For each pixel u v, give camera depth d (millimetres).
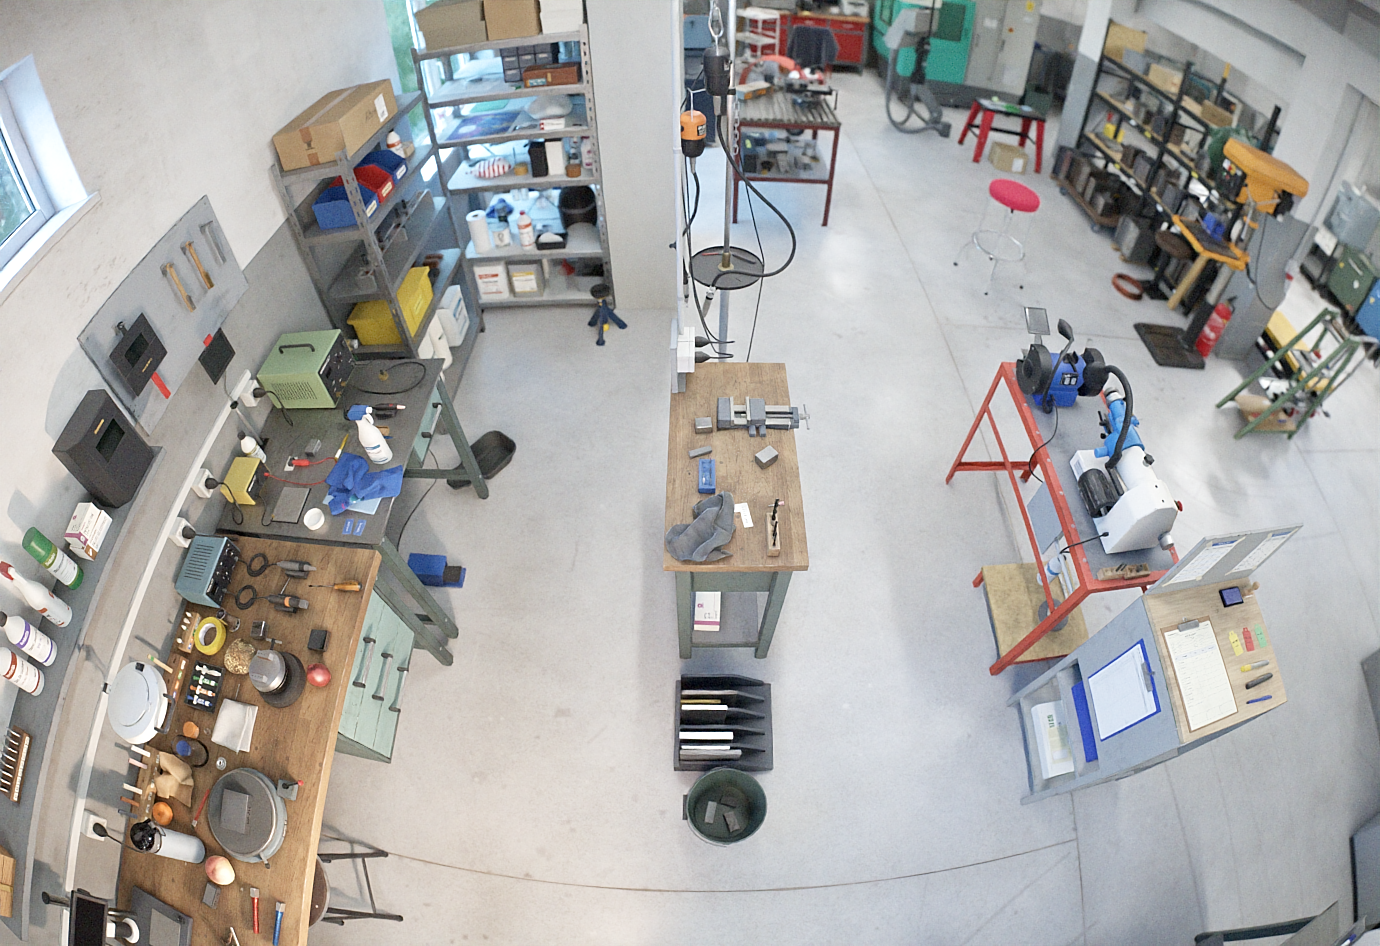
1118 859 1575
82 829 818
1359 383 3334
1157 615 1298
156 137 1265
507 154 3313
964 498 2771
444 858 1768
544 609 2465
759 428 1947
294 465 1895
